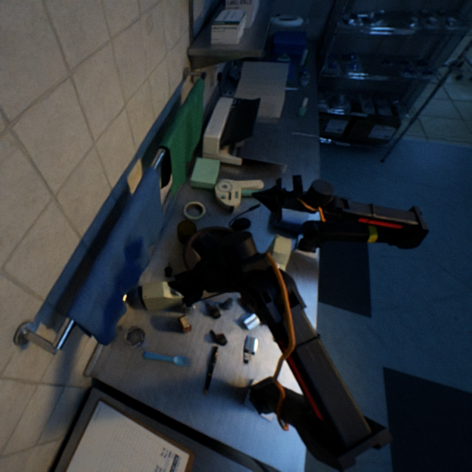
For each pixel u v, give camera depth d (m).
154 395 0.739
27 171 0.382
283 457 0.598
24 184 0.383
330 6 1.847
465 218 1.729
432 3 1.587
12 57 0.310
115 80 0.542
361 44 1.941
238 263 0.434
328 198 0.710
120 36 0.517
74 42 0.402
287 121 1.424
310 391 0.333
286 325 0.360
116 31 0.500
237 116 1.272
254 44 0.858
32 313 0.465
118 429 0.695
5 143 0.334
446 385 1.200
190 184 1.229
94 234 0.617
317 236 0.825
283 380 0.702
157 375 0.773
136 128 0.693
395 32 1.507
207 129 1.233
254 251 0.440
